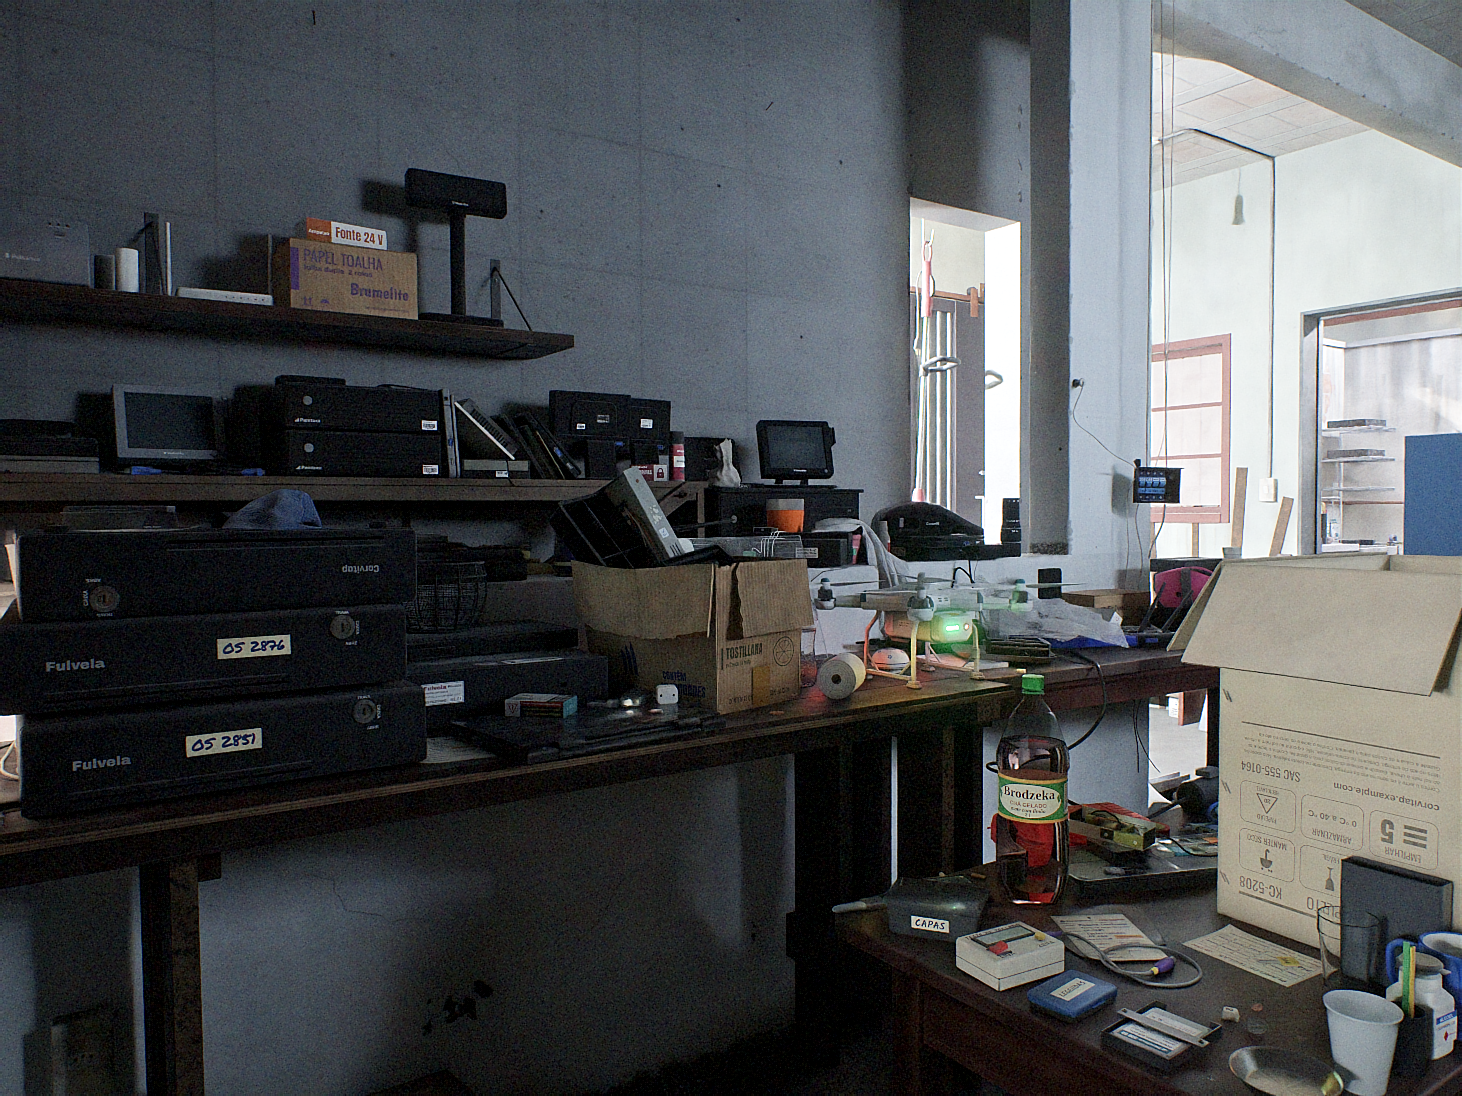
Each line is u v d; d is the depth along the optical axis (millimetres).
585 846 1934
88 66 1980
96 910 1490
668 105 2709
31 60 1929
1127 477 2943
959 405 5236
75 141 1972
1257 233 5285
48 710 1052
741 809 2135
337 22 2237
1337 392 7562
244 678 1152
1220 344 5493
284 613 1175
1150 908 1497
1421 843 1242
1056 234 2815
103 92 1996
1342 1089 971
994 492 3614
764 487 2631
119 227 2017
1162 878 1568
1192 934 1404
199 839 1105
